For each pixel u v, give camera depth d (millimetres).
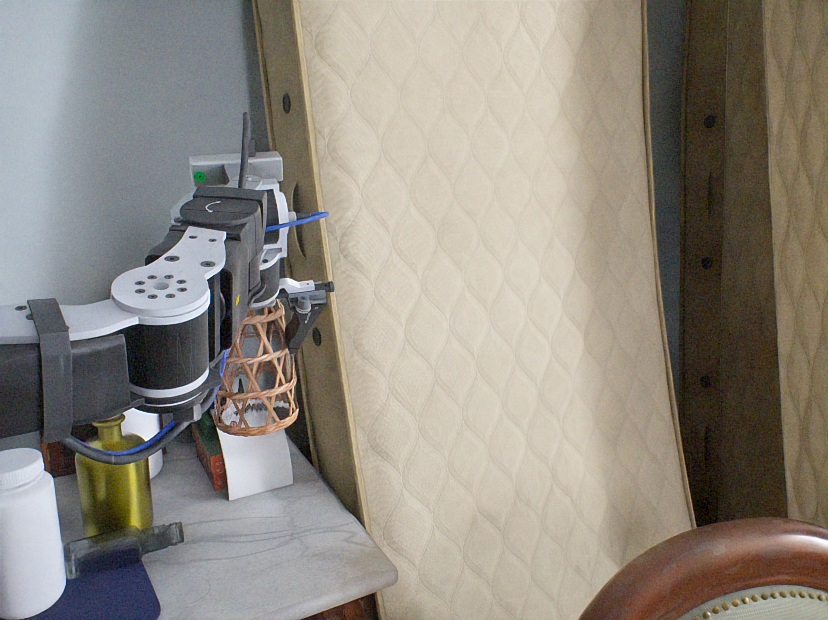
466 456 986
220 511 891
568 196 1119
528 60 1059
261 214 558
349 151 902
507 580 1003
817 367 1064
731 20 1340
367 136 916
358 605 801
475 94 1009
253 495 931
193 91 1045
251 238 528
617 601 654
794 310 1089
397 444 926
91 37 959
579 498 1101
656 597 656
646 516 1181
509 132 1046
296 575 766
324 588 746
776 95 1082
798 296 1080
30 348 360
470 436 995
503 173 1044
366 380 912
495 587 991
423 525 937
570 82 1111
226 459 919
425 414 954
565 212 1115
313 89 889
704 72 1481
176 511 889
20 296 992
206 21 1030
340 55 892
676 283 1765
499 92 1033
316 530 853
